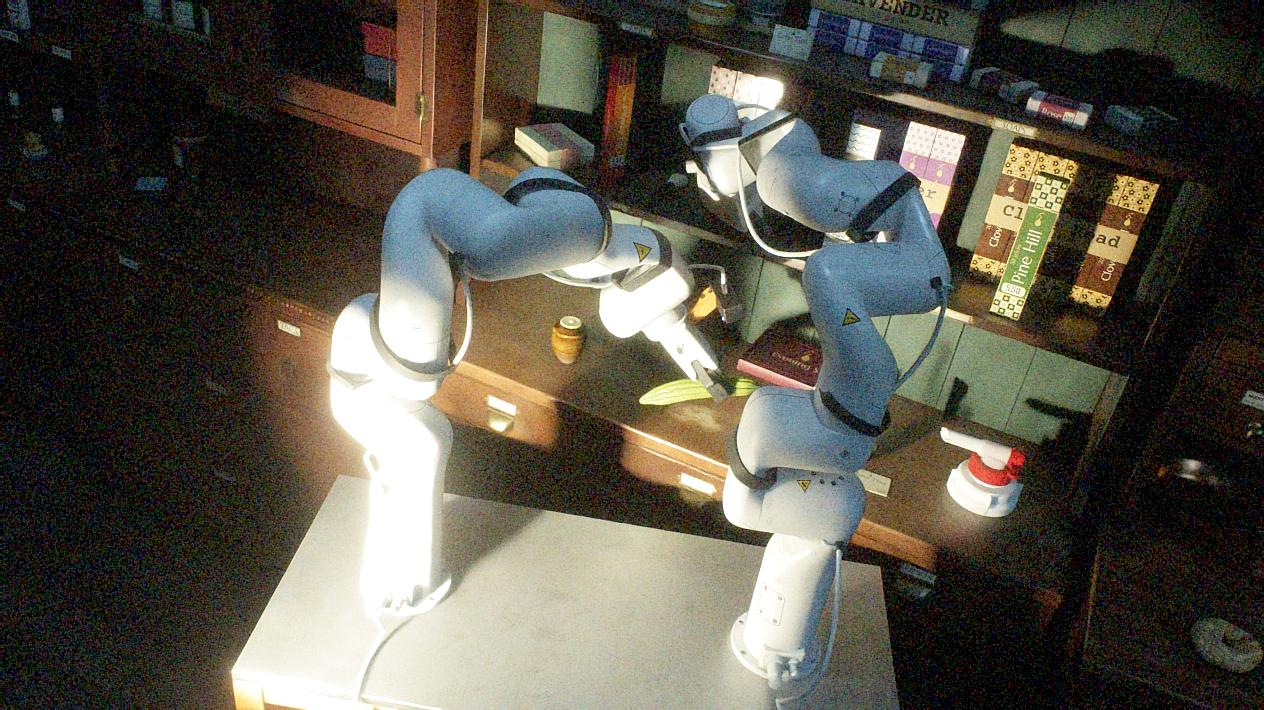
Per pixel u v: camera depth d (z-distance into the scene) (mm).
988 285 1698
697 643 1417
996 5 1565
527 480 2085
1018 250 1552
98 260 2186
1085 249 1614
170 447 2381
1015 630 1603
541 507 2107
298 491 2237
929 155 1637
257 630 1341
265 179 2385
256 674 1282
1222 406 1462
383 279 1173
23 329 2796
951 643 1907
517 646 1374
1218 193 1367
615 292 1436
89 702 2138
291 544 2337
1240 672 1371
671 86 1863
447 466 2190
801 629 1348
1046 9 1537
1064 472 1794
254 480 2293
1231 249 1435
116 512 2612
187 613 2371
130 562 2478
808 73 1547
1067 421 1813
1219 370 1442
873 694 1378
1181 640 1419
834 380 1146
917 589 1636
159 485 2477
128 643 2278
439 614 1403
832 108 1750
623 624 1430
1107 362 1540
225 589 2446
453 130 1878
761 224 1592
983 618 1619
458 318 1975
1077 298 1654
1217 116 1498
